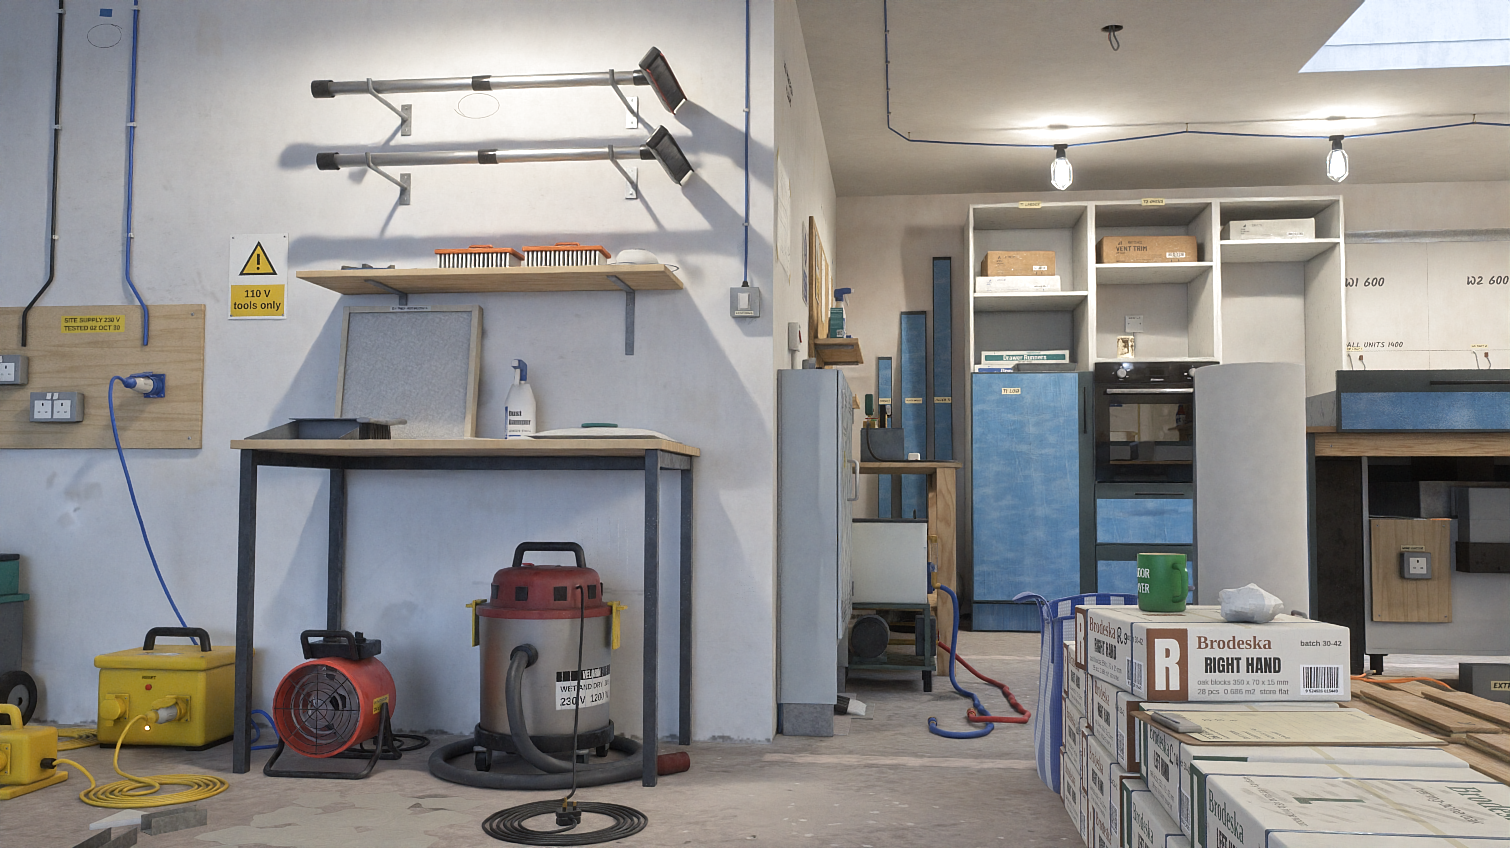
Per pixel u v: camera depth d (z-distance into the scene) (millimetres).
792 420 3542
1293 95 5187
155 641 3611
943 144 5929
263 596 3579
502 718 2986
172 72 3692
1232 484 3047
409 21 3611
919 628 4333
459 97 3582
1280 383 3030
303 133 3633
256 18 3668
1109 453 6136
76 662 3637
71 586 3651
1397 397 3735
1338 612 4229
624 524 3463
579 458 3437
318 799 2736
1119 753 1905
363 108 3615
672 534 3446
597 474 3479
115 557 3639
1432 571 4176
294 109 3640
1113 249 6326
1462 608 4177
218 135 3665
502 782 2833
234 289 3632
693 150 3492
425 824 2530
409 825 2521
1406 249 6593
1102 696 2054
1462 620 4175
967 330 6513
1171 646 1829
